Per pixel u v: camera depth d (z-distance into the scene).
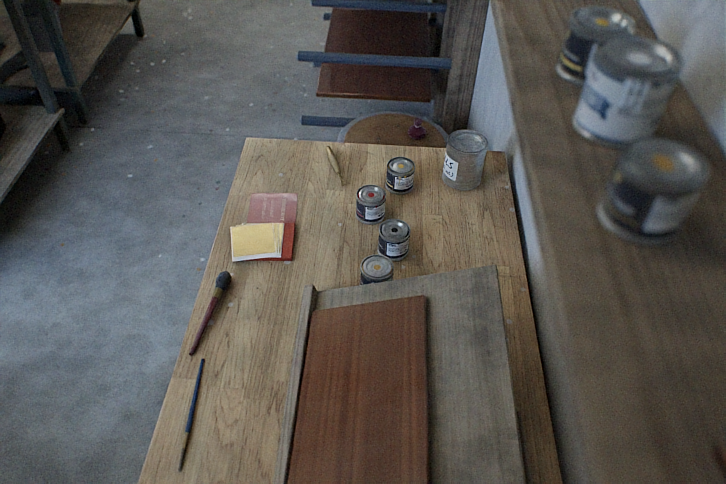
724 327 0.426
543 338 1.122
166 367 2.025
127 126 2.945
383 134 1.890
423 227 1.297
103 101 3.086
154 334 2.115
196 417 0.983
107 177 2.682
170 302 2.213
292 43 3.541
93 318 2.156
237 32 3.615
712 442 0.366
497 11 0.759
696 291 0.448
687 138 0.579
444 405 0.901
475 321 0.988
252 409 0.995
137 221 2.497
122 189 2.630
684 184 0.447
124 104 3.072
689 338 0.418
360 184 1.389
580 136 0.577
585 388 0.389
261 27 3.665
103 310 2.181
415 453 0.841
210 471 0.923
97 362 2.032
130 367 2.022
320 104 3.115
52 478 1.763
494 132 1.726
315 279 1.190
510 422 0.854
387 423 0.885
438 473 0.834
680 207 0.454
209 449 0.946
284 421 0.934
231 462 0.933
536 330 1.172
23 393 1.948
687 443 0.365
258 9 3.826
